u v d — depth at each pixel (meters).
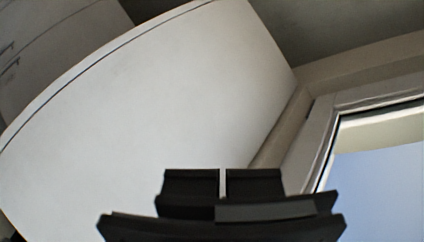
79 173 0.260
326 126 0.460
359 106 0.443
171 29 0.394
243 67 0.499
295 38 0.745
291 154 0.463
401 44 0.414
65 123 0.257
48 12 0.631
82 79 0.281
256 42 0.549
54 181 0.231
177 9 0.411
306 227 0.068
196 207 0.082
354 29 0.571
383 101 0.387
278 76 0.583
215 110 0.430
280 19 0.730
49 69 0.647
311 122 0.512
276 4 0.696
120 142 0.309
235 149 0.446
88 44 0.767
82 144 0.270
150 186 0.326
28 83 0.580
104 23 0.819
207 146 0.405
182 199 0.084
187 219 0.086
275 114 0.546
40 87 0.618
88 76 0.288
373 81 0.476
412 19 0.372
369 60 0.488
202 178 0.100
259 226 0.071
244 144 0.463
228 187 0.102
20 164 0.197
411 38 0.388
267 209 0.078
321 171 0.388
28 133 0.214
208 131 0.412
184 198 0.085
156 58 0.367
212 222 0.080
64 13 0.688
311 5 0.618
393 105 0.364
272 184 0.095
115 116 0.310
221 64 0.458
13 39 0.513
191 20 0.427
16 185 0.184
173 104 0.376
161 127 0.355
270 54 0.579
